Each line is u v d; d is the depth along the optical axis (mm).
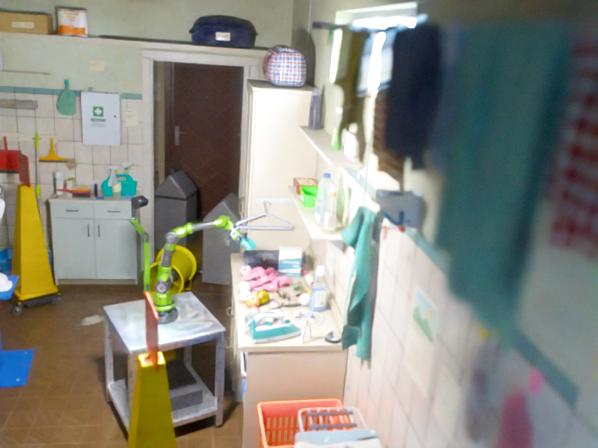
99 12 4968
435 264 1884
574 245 950
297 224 4032
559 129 662
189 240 6350
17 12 4871
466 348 1647
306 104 3778
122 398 3556
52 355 4216
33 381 3901
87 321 4723
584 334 1141
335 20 3450
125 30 5046
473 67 814
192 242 6457
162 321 3381
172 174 6108
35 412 3601
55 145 5256
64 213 5089
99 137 5165
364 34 1410
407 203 2016
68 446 3339
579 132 871
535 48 666
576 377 1162
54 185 5367
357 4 2948
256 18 5184
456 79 1330
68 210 5051
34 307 4880
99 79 5138
